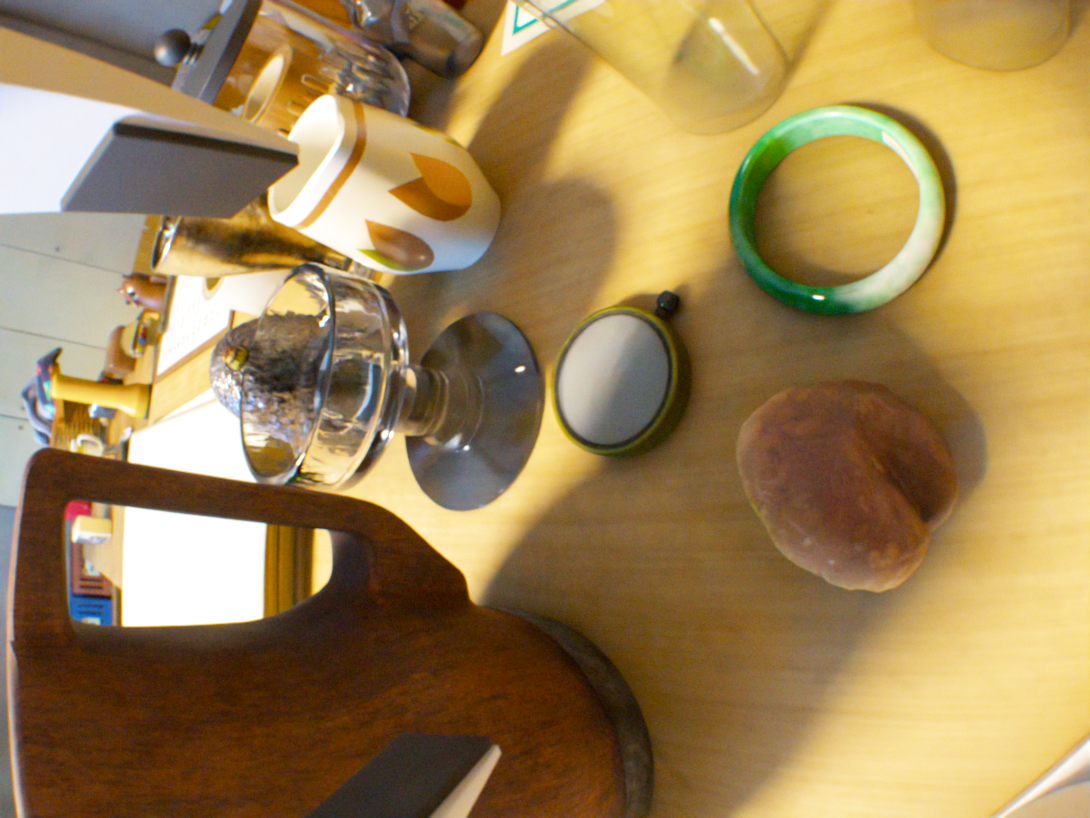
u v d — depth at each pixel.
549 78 0.254
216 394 0.233
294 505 0.133
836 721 0.137
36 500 0.089
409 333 0.295
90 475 0.098
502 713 0.130
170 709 0.093
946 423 0.130
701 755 0.162
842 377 0.152
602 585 0.198
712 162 0.189
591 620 0.199
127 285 0.771
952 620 0.121
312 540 0.336
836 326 0.155
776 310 0.169
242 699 0.105
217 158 0.069
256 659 0.119
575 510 0.210
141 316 1.131
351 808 0.071
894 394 0.141
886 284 0.135
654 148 0.207
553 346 0.228
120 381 1.171
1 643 2.275
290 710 0.109
